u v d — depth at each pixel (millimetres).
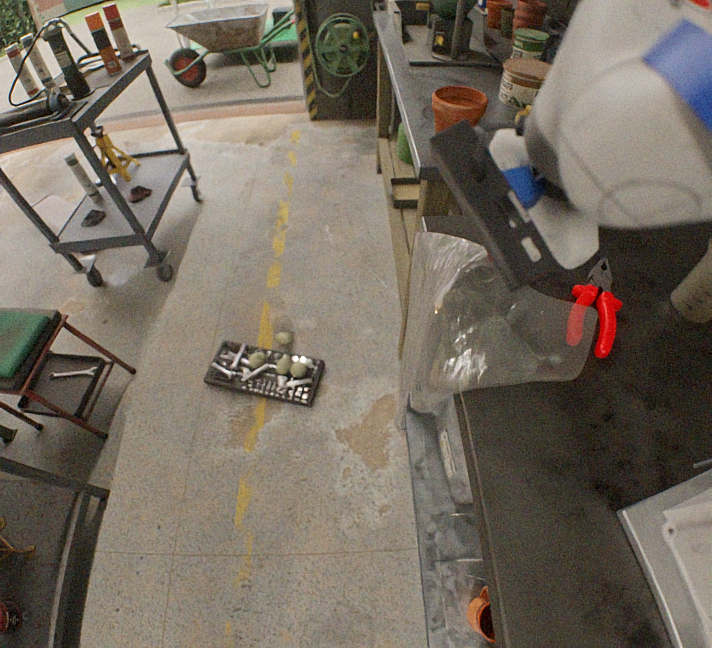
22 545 893
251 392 1295
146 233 1388
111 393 1318
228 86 3028
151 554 1014
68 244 1363
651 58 96
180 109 2775
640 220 132
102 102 1073
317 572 999
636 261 478
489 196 217
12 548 846
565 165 139
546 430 343
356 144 2335
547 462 326
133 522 1064
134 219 1321
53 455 1177
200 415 1271
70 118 938
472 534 862
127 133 2567
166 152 1754
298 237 1802
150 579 975
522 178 219
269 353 1372
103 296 1599
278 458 1187
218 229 1849
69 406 1142
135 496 1109
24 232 1912
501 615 260
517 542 288
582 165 128
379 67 1599
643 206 123
